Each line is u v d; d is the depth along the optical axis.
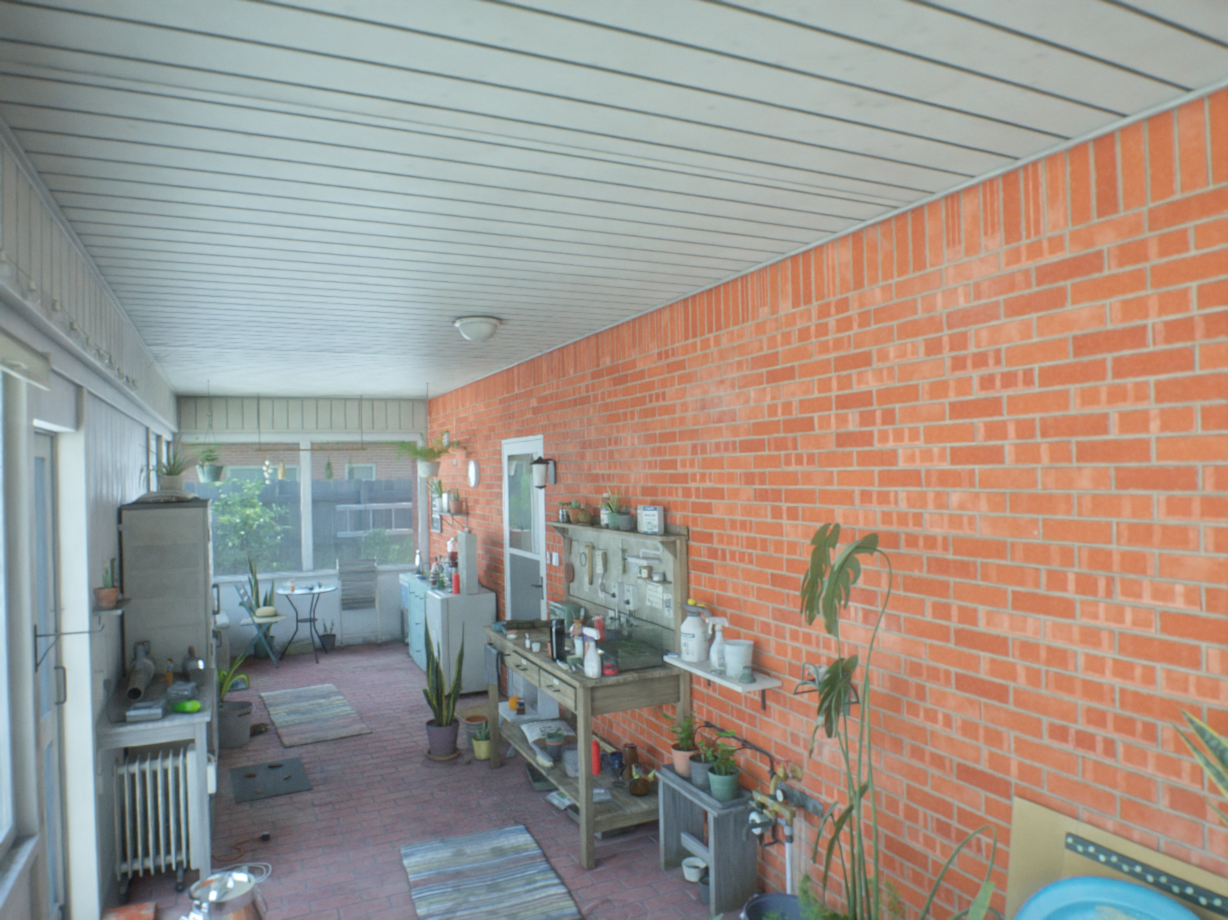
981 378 2.391
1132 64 1.686
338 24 1.484
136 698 3.684
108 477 3.992
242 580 8.293
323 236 2.815
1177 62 1.677
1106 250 2.038
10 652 2.271
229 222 2.629
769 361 3.336
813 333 3.081
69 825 3.168
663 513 4.179
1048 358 2.191
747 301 3.469
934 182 2.403
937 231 2.529
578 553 5.109
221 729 5.456
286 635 8.491
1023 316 2.261
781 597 3.290
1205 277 1.823
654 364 4.242
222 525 9.918
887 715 2.761
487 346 5.387
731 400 3.593
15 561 2.284
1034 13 1.489
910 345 2.641
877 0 1.444
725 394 3.638
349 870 3.745
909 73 1.721
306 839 4.071
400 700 6.587
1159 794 1.936
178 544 4.402
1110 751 2.045
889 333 2.725
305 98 1.776
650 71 1.696
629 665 3.884
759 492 3.416
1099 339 2.057
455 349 5.484
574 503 4.953
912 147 2.132
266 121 1.885
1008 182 2.291
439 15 1.465
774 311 3.298
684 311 3.950
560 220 2.705
